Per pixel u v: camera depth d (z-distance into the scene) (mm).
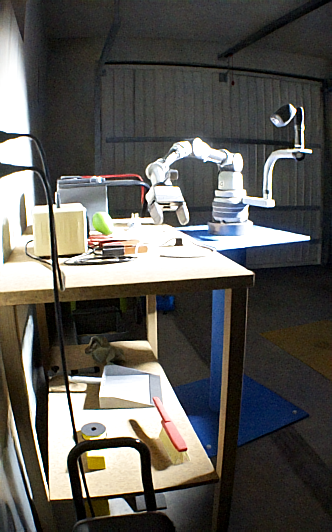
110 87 3757
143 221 1792
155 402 1327
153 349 2007
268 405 1894
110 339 2312
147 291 877
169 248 1209
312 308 3254
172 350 2570
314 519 1168
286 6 2683
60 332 733
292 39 3537
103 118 3779
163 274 925
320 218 4528
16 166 645
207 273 929
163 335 2803
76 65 3597
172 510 1270
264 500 1293
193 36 3649
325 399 1930
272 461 1507
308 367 2279
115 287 859
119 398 1412
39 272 955
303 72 4098
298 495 1298
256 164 4251
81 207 1114
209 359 2438
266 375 2218
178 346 2627
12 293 813
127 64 3762
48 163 3761
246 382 2125
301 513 1206
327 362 2314
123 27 3333
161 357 2476
